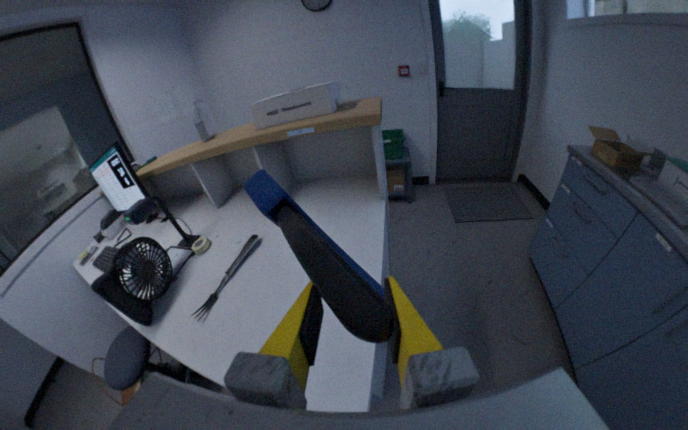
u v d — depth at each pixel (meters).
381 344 0.520
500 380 0.671
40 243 0.461
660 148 0.318
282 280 0.403
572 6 0.554
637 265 0.302
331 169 0.704
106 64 0.755
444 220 1.684
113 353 0.511
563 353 0.621
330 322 0.315
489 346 0.831
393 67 1.498
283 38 1.438
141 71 1.071
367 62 1.507
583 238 0.607
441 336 0.961
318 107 0.484
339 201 0.594
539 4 0.782
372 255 0.416
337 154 0.663
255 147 0.523
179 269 0.471
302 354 0.060
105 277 0.255
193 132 1.776
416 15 1.170
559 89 1.015
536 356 0.683
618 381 0.235
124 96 0.985
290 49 1.503
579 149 0.601
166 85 1.358
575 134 0.970
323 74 1.630
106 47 0.701
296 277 0.404
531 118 1.443
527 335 0.791
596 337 0.423
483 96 1.526
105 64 0.747
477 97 1.548
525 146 1.622
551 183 1.356
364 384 0.227
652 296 0.217
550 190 1.379
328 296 0.071
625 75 0.409
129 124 1.083
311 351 0.064
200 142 0.736
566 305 0.667
